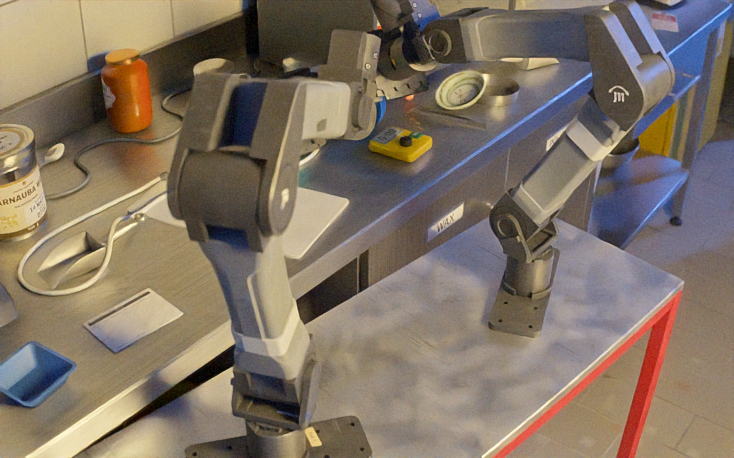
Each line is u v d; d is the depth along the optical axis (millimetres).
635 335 1153
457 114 1535
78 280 1126
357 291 1332
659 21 2274
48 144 1452
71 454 916
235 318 798
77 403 934
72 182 1342
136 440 964
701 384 2227
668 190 2649
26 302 1085
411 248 1373
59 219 1251
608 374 2276
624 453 1405
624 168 2763
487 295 1193
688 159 2743
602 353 1089
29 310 1071
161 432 976
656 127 2858
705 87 2593
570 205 1874
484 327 1136
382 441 969
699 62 2357
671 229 2863
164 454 947
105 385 960
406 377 1058
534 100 1588
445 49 1068
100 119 1525
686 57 2234
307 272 1160
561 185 1059
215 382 1048
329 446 949
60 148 1415
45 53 1394
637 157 2827
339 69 959
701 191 3075
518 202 1104
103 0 1450
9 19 1312
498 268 1246
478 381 1051
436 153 1414
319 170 1368
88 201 1293
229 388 1040
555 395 1028
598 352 1091
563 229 1330
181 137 694
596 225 2481
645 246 2779
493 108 1557
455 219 1454
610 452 2038
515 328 1118
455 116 1511
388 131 1436
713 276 2636
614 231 2455
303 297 1427
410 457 948
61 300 1090
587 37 922
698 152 3330
